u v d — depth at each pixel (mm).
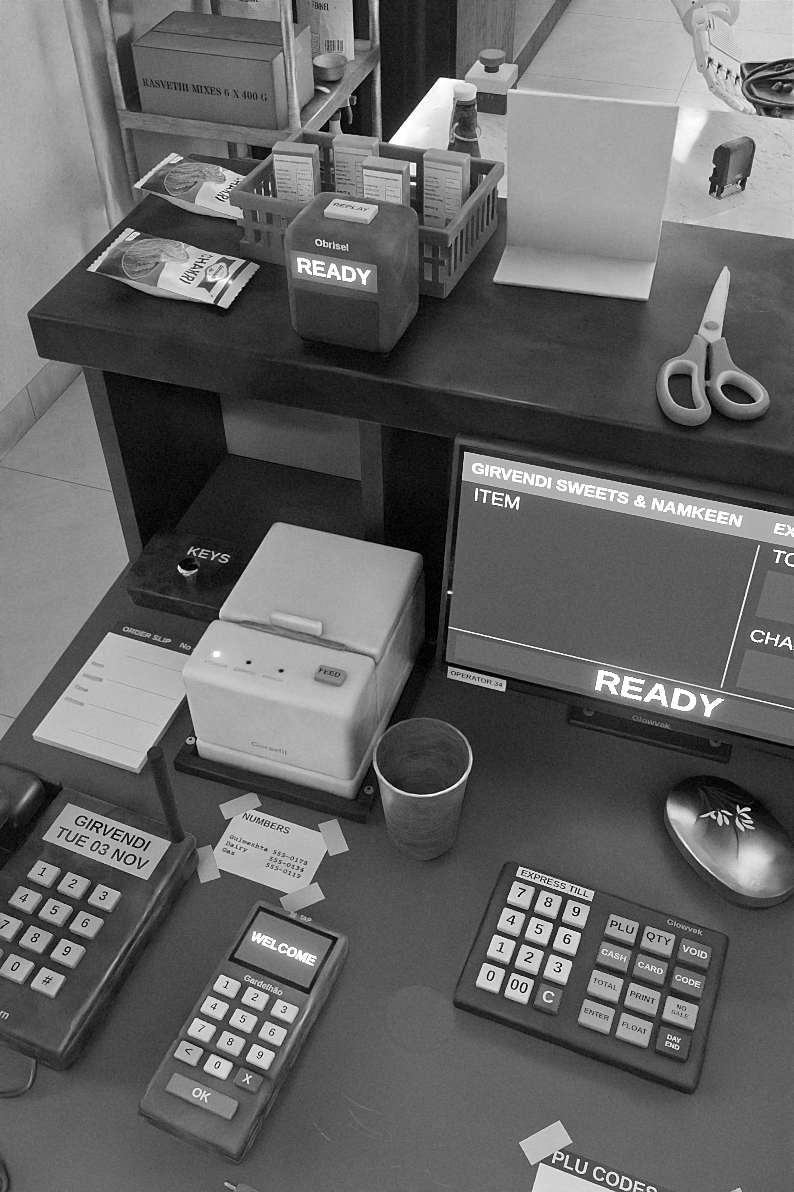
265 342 889
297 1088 811
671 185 1669
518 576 901
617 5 4422
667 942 857
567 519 860
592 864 931
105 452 1083
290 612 968
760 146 1751
